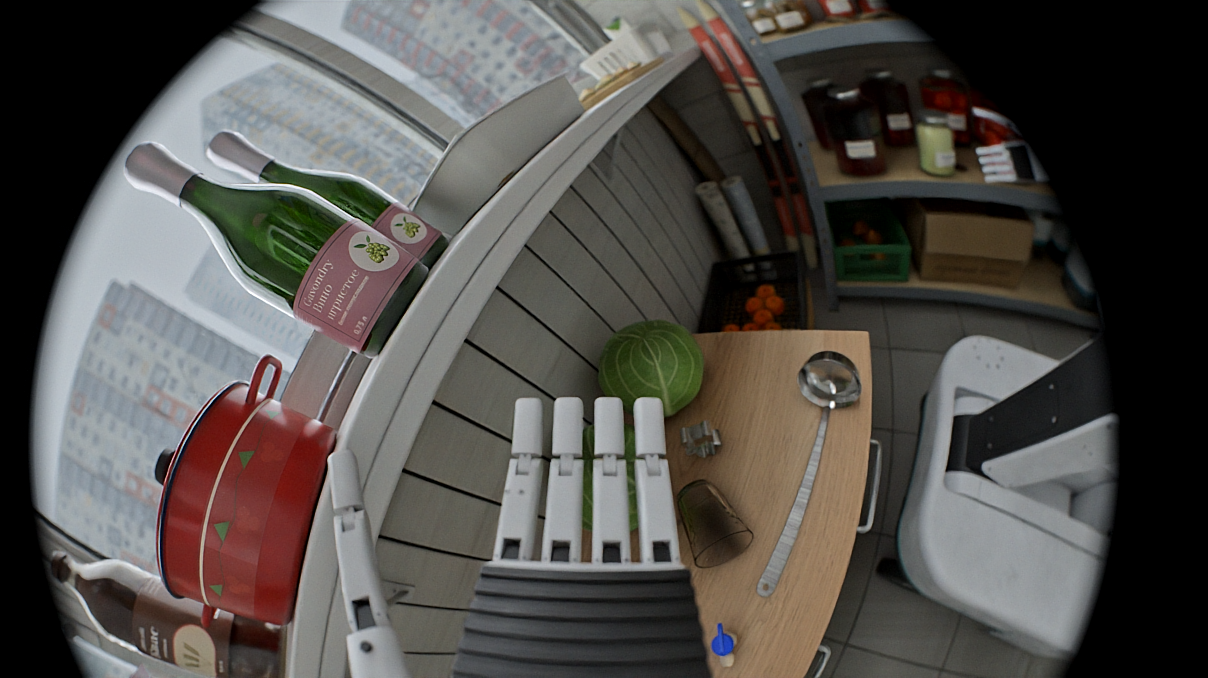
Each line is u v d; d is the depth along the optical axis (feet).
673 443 1.516
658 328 1.324
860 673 1.336
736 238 2.506
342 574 0.291
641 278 2.041
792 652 0.777
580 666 0.226
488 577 0.311
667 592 0.282
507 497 0.422
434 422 1.229
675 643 0.238
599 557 0.365
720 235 2.760
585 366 1.782
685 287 2.491
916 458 1.274
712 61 1.276
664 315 2.295
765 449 1.178
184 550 0.250
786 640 0.814
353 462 0.388
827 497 0.924
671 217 2.248
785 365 1.231
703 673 0.205
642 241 2.002
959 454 0.817
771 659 0.815
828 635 1.687
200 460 0.302
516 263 1.362
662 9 0.860
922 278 1.533
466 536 1.401
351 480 0.370
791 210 2.672
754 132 1.769
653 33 0.902
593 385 1.849
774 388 1.238
